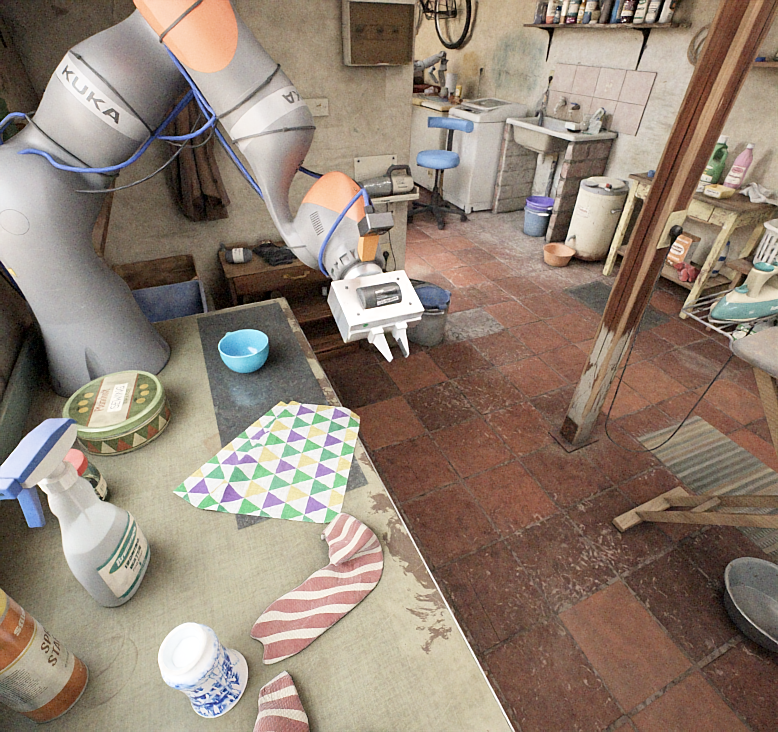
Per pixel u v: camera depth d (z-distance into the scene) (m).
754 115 2.677
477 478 1.858
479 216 4.443
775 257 2.435
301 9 1.754
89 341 0.838
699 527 1.690
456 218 4.378
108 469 0.746
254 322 1.120
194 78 0.646
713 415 2.194
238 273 1.973
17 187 0.662
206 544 0.643
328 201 0.739
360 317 0.681
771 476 1.891
